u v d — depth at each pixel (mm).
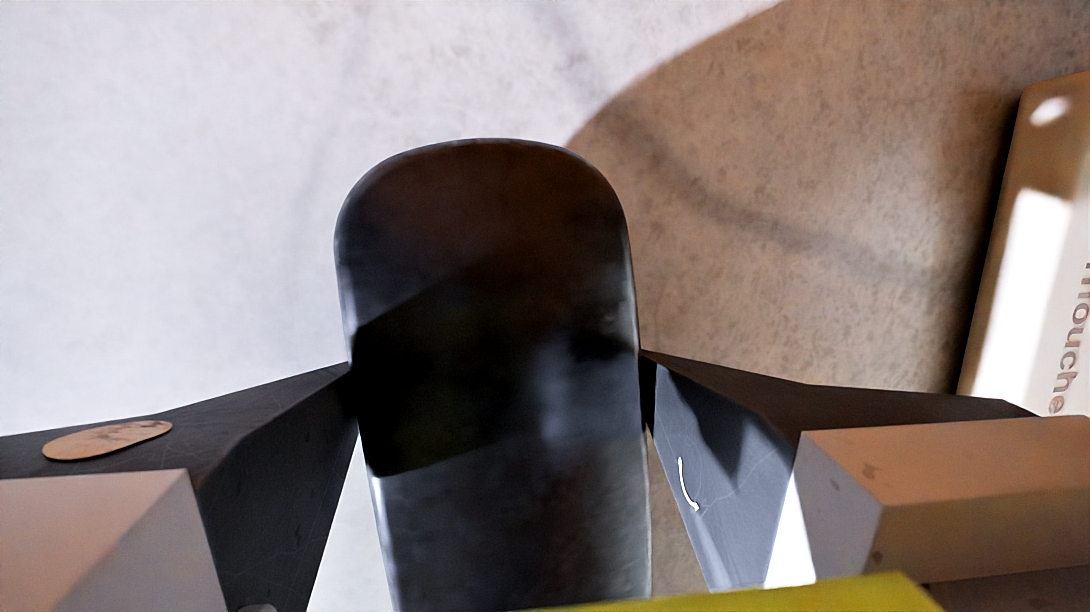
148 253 94
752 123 125
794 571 51
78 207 89
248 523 50
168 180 92
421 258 76
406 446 80
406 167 76
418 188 76
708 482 70
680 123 119
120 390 97
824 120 130
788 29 122
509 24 104
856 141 135
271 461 56
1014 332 144
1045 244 137
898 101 136
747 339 138
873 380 155
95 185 89
